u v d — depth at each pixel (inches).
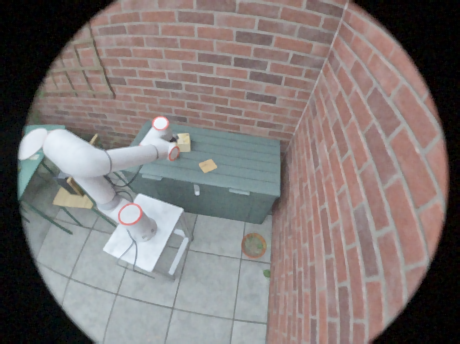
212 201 57.80
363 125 24.06
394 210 16.84
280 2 32.14
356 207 23.34
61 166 20.70
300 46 38.54
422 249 12.62
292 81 45.56
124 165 25.38
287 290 41.40
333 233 27.58
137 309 49.90
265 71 44.69
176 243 62.33
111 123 66.15
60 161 20.25
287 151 64.17
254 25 36.56
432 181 12.90
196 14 35.91
